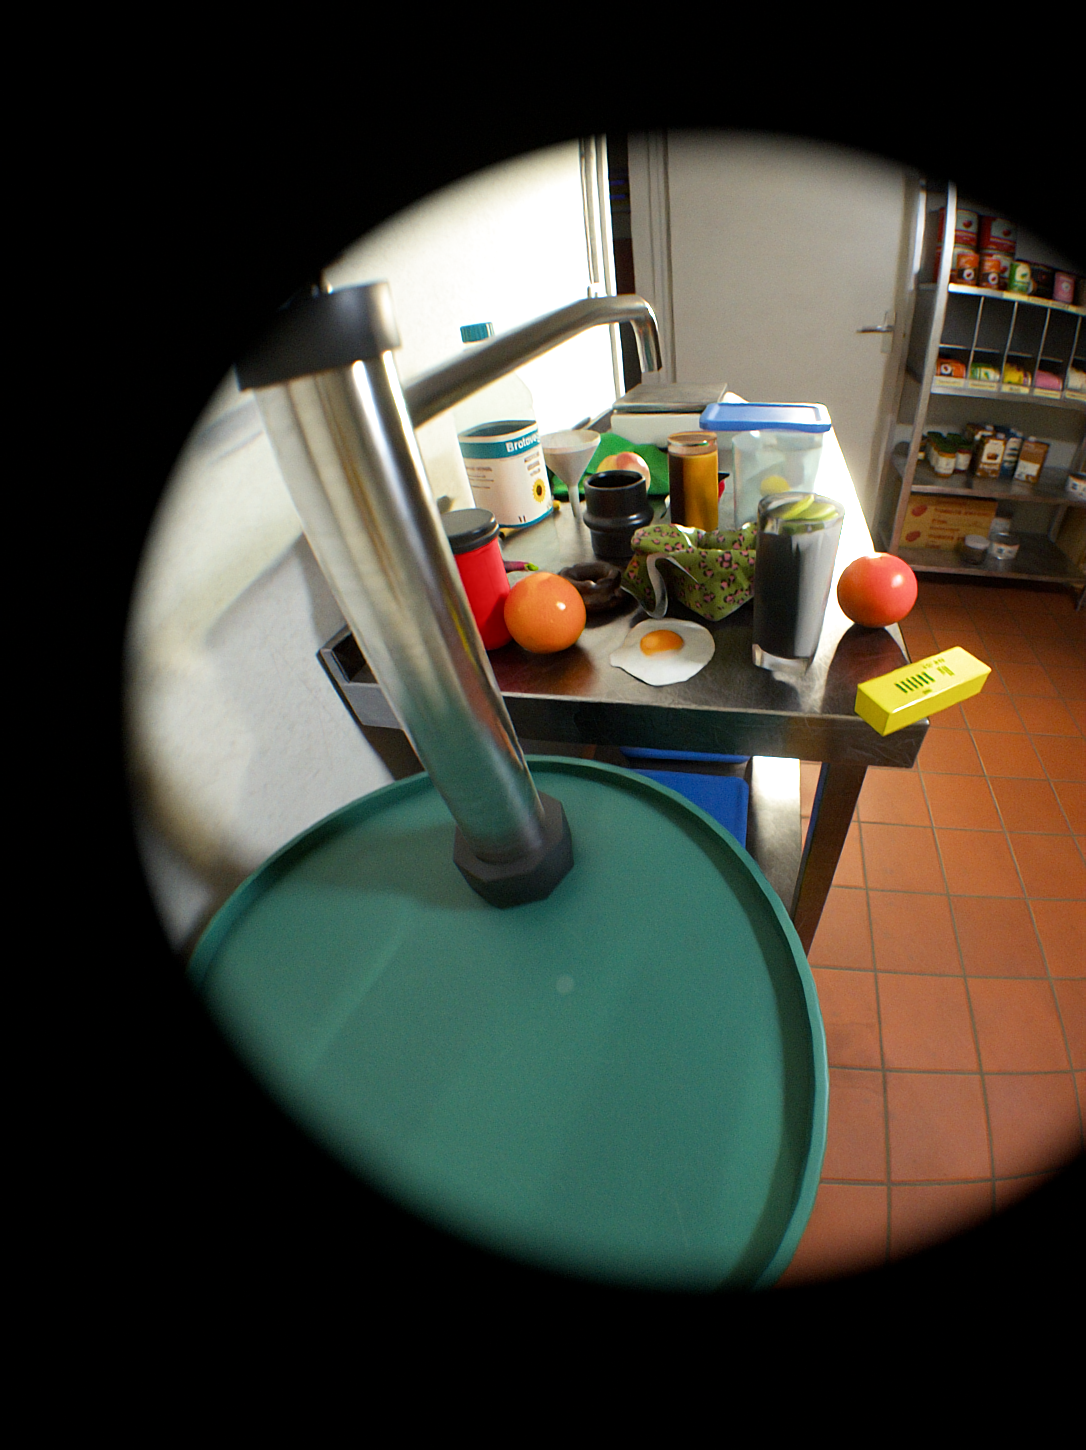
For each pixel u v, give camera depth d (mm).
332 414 134
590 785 375
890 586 467
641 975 274
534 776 383
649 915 300
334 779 484
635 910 302
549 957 281
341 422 137
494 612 471
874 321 1828
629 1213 192
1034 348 1577
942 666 428
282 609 408
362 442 144
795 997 263
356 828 347
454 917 298
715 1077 235
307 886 311
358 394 137
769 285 1782
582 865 326
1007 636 2012
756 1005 261
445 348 585
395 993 263
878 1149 815
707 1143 213
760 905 303
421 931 291
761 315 1856
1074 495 1894
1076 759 1503
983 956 1074
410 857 330
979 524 2149
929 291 1659
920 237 1676
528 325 233
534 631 453
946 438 2057
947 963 1068
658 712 446
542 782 378
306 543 426
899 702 394
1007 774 1468
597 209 995
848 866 1260
